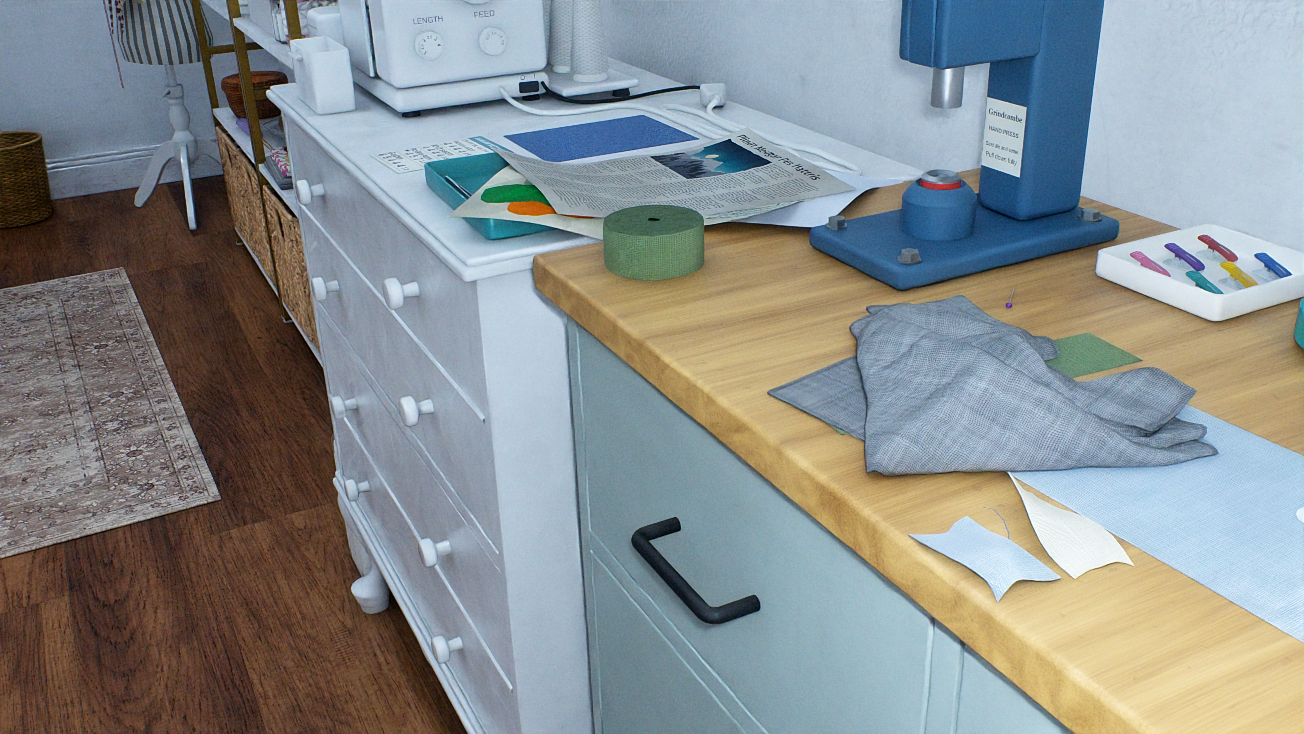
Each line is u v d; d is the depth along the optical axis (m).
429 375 1.169
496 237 0.970
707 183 1.092
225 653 1.813
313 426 2.482
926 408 0.584
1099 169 0.981
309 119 1.388
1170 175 0.920
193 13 3.285
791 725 0.710
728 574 0.742
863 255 0.816
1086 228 0.850
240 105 3.216
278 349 2.849
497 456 1.018
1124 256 0.812
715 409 0.662
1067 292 0.781
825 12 1.271
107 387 2.671
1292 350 0.690
